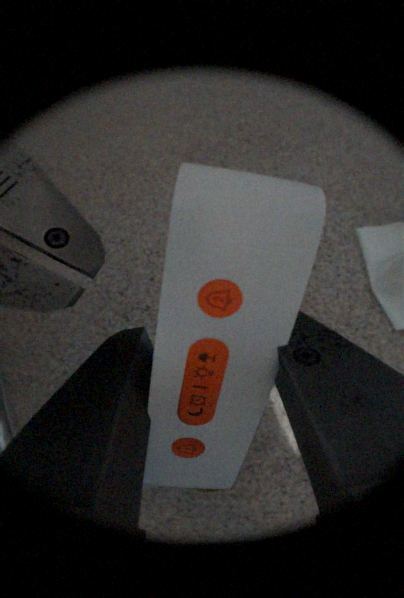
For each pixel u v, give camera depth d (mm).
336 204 304
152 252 317
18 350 302
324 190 313
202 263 66
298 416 63
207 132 375
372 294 264
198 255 65
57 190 76
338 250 285
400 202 293
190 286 68
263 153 345
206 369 77
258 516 213
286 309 72
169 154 369
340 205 303
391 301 245
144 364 90
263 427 240
